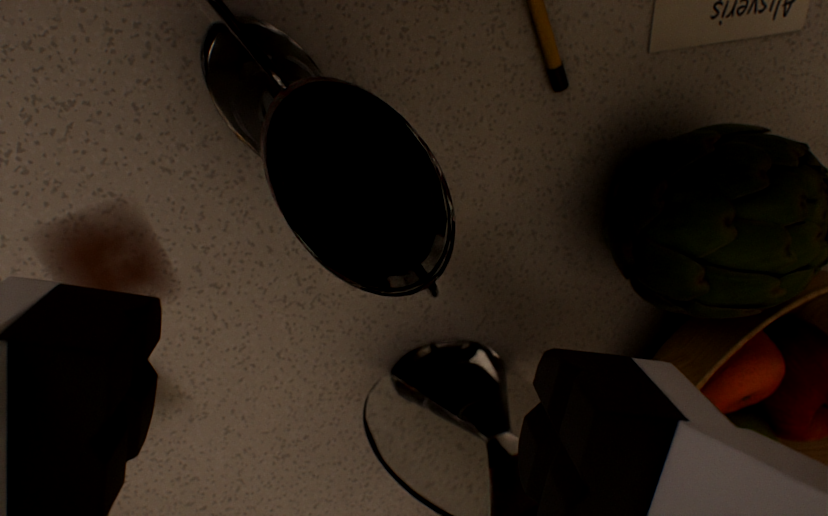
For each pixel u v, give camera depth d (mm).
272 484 373
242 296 315
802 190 293
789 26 370
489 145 331
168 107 266
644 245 322
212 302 310
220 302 312
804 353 424
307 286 326
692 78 361
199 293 306
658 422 65
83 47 246
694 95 367
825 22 380
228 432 346
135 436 72
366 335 353
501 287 374
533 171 348
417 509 429
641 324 434
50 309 63
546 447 77
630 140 363
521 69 319
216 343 321
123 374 62
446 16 293
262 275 314
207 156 280
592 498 67
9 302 63
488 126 326
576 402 69
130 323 64
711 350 371
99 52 248
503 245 362
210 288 307
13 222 263
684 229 304
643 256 324
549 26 307
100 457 61
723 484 61
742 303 312
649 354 451
